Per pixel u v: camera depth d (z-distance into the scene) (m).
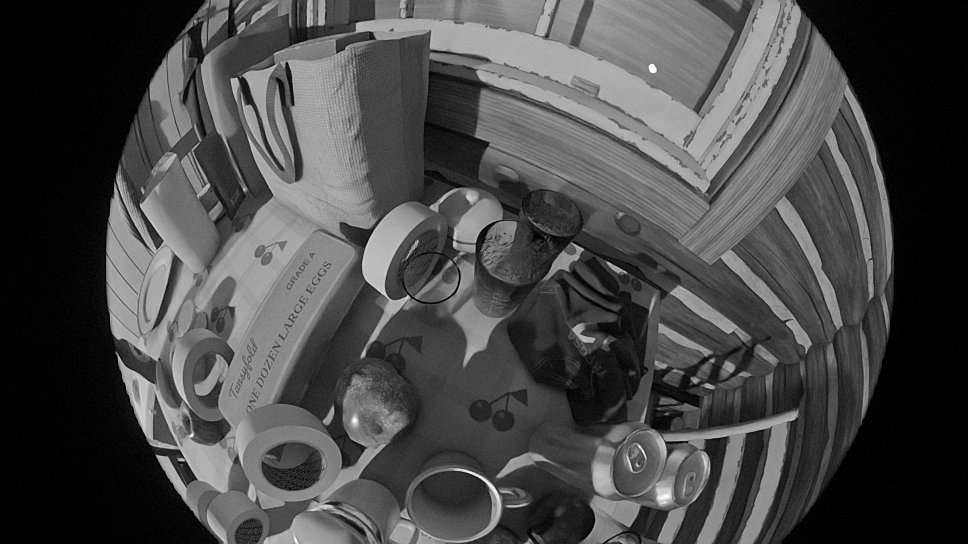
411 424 0.207
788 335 0.370
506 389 0.282
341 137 0.187
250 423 0.104
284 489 0.100
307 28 0.288
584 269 0.366
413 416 0.211
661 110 0.278
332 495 0.113
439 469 0.149
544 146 0.353
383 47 0.160
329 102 0.154
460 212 0.321
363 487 0.147
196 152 0.146
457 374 0.281
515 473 0.224
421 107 0.278
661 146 0.275
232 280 0.250
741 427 0.283
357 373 0.206
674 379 0.830
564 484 0.221
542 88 0.285
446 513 0.158
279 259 0.297
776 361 0.478
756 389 0.537
